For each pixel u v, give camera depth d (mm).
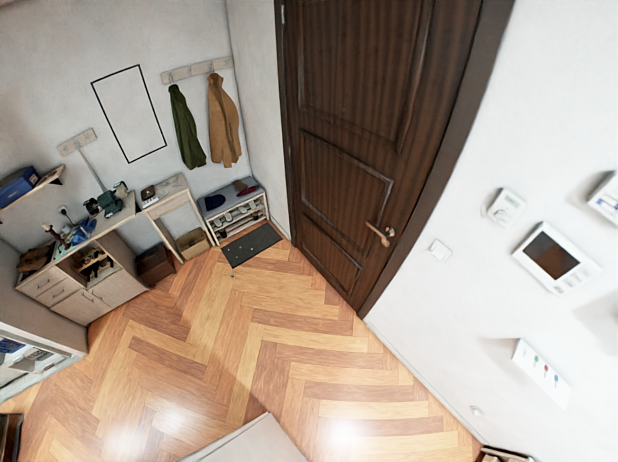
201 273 1985
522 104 312
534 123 308
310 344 1552
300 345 1548
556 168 302
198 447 959
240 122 1832
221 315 1705
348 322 1668
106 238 1370
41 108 703
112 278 1426
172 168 1682
